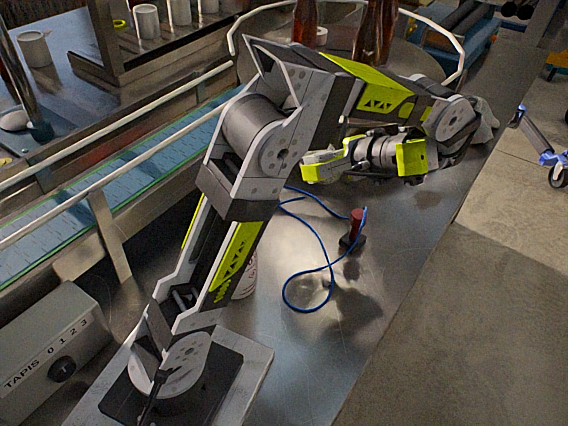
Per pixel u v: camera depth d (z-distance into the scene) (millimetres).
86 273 729
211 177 387
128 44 1286
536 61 1392
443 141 522
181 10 1369
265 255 771
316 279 737
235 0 1696
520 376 1506
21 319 554
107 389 574
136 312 679
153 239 789
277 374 615
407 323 1638
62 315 560
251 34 1468
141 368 507
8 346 527
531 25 2658
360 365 629
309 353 640
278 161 360
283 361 629
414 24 1279
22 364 513
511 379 1497
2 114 1034
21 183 865
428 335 1605
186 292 496
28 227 543
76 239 616
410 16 1136
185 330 453
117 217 652
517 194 2203
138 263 748
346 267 759
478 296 1740
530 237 1988
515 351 1573
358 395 1435
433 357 1543
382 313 694
